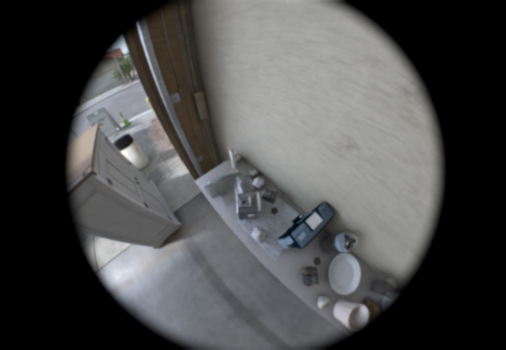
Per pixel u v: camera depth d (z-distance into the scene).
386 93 0.120
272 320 0.716
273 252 0.379
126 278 0.742
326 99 0.203
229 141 0.657
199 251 1.081
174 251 1.041
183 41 0.333
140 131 2.362
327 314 0.240
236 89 0.375
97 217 0.422
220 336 0.594
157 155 1.879
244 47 0.249
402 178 0.155
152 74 0.315
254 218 0.454
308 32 0.143
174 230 1.148
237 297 0.844
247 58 0.267
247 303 0.814
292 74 0.220
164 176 1.619
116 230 0.563
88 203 0.361
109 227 0.509
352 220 0.308
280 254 0.376
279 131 0.351
